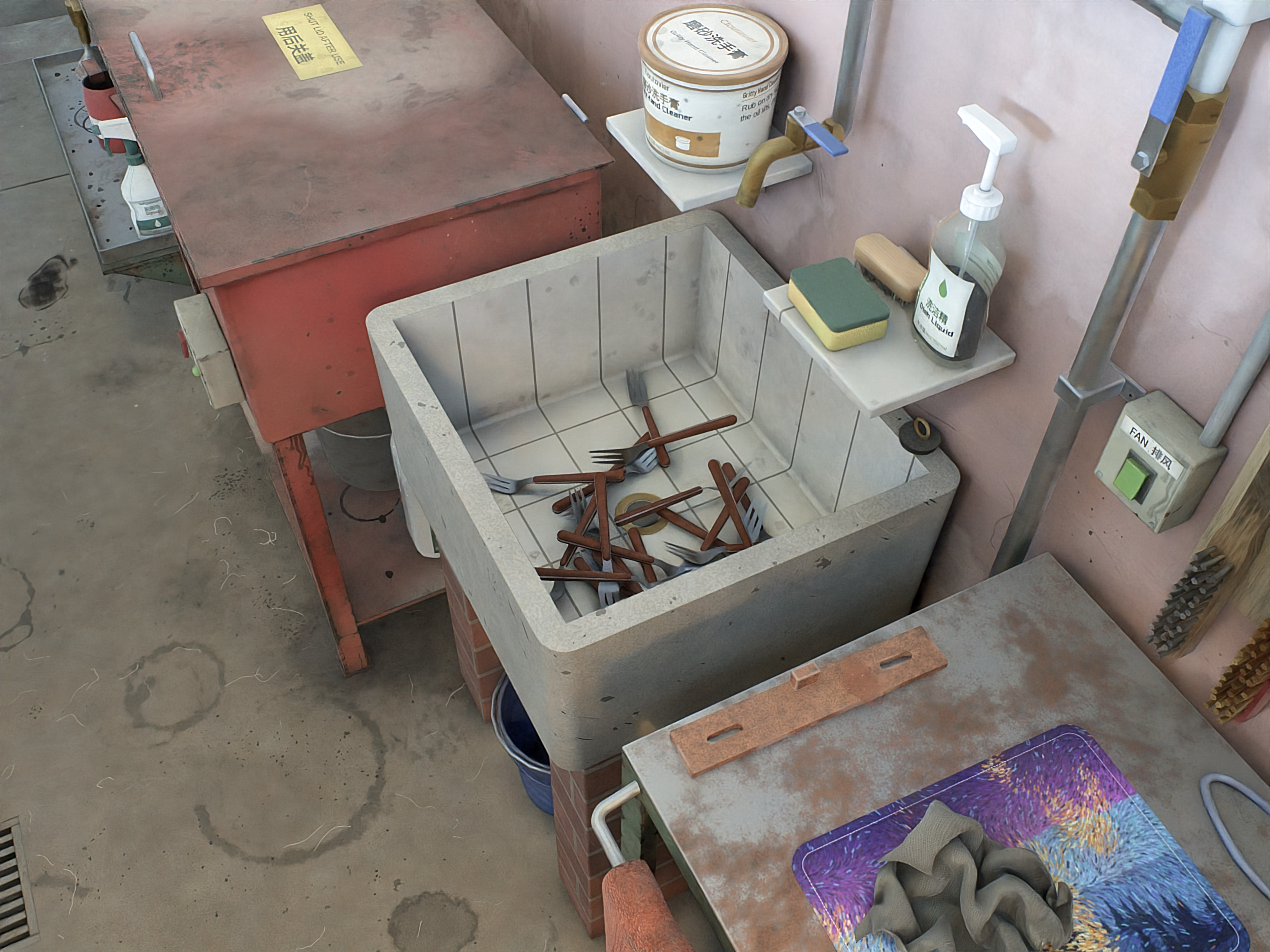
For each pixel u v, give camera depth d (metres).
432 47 1.693
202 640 2.084
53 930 1.743
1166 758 1.007
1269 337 0.854
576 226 1.574
